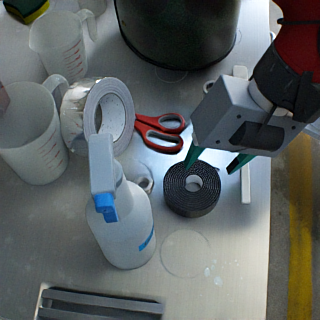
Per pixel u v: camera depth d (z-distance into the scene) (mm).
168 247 719
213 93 598
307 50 500
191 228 732
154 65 882
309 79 518
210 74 868
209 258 709
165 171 779
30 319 674
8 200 766
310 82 520
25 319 674
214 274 697
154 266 706
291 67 522
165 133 799
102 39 919
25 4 943
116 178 491
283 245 1629
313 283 1560
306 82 522
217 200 735
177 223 737
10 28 949
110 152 452
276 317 1514
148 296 686
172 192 728
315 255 1606
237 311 669
